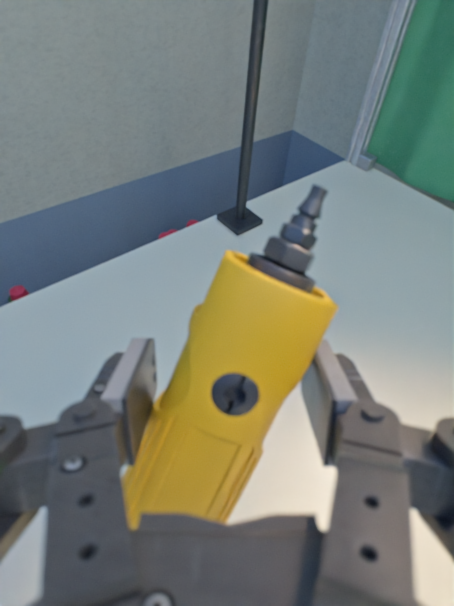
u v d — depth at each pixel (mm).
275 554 60
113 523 58
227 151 1278
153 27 898
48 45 794
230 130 1231
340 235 682
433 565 358
